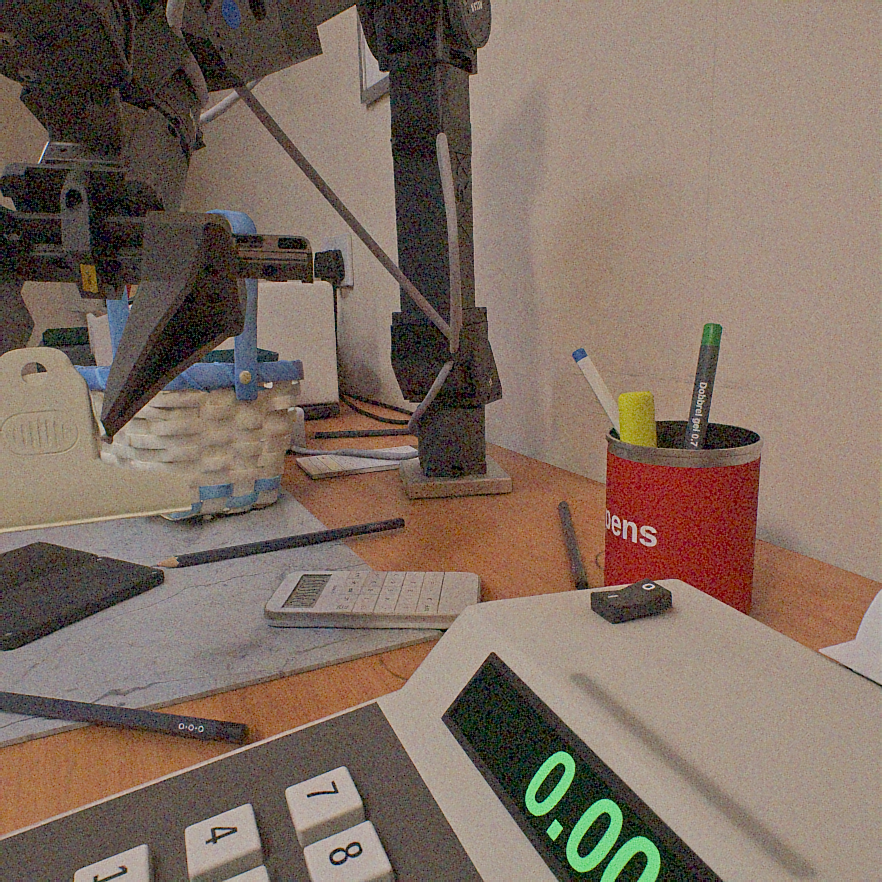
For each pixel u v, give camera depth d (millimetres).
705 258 565
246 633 395
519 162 775
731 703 199
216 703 334
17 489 246
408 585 428
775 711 196
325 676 355
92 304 2362
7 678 355
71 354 1603
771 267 514
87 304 2392
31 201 293
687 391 598
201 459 557
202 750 301
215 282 297
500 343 851
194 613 421
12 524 247
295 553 510
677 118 575
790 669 219
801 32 474
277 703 333
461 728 220
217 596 443
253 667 359
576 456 743
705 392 407
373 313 1196
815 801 160
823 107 466
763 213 515
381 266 1143
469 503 624
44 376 274
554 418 771
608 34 633
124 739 310
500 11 775
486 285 864
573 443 745
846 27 447
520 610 254
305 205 1456
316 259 1330
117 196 294
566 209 713
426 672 251
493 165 821
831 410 485
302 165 482
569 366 737
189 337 310
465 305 622
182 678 351
